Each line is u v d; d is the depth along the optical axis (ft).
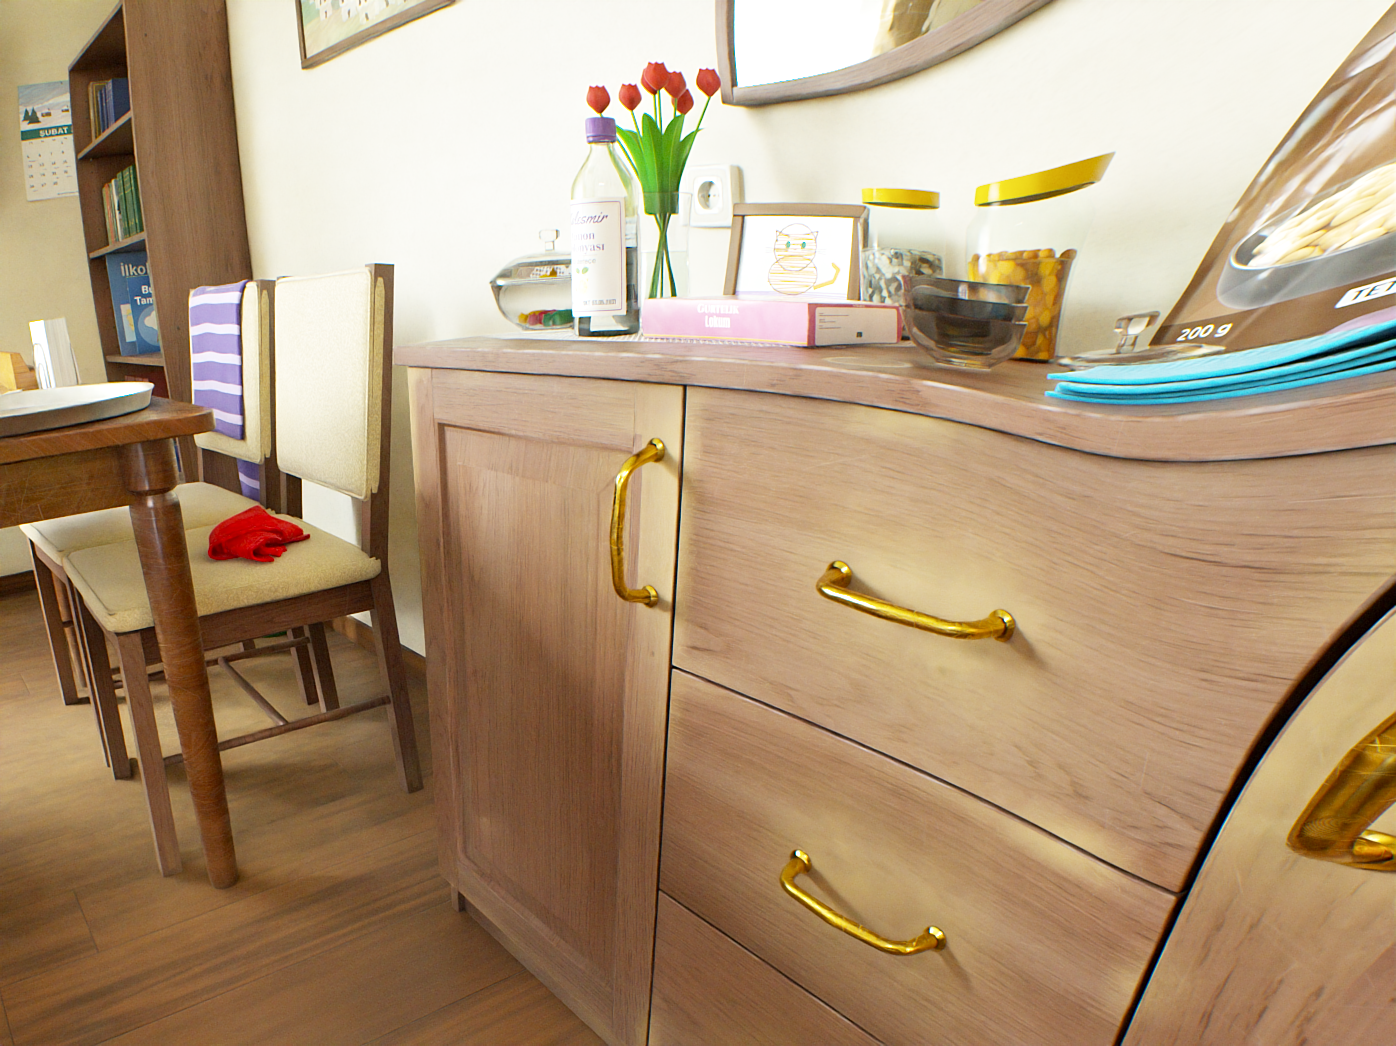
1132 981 1.607
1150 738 1.483
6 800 6.082
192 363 6.927
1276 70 2.244
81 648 6.066
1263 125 2.248
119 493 4.023
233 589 4.703
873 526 1.977
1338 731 1.307
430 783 5.827
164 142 7.387
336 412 5.016
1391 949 1.364
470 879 4.239
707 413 2.309
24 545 10.538
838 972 2.403
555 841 3.502
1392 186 1.957
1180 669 1.411
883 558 1.976
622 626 2.860
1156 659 1.442
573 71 4.114
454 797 4.162
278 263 7.645
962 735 1.905
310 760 6.248
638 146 3.486
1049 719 1.692
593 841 3.284
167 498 4.075
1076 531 1.529
